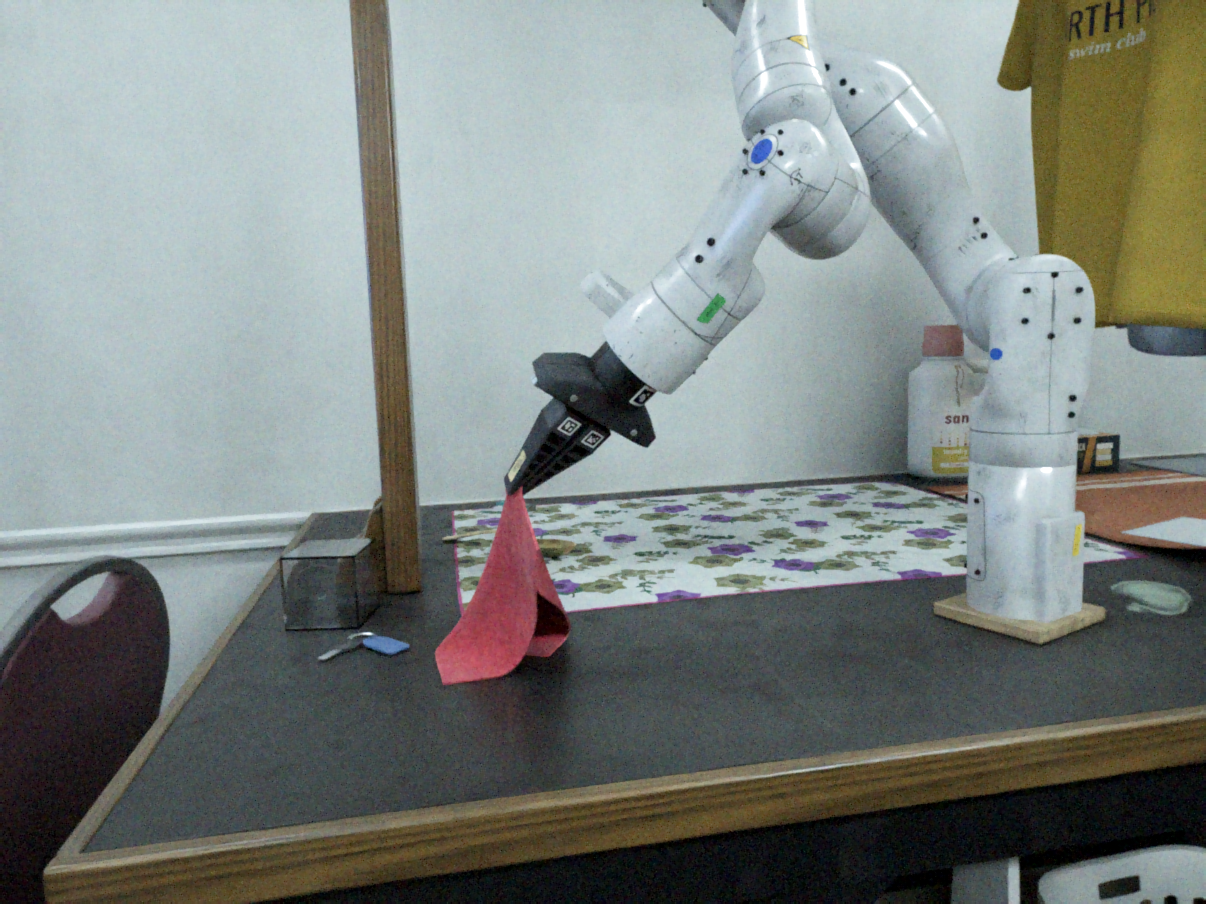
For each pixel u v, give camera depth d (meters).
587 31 1.509
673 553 1.117
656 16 1.530
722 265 0.591
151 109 1.391
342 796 0.537
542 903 0.586
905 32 1.622
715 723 0.621
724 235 0.586
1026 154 1.699
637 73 1.534
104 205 1.394
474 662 0.745
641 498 1.515
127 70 1.378
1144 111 1.060
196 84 1.400
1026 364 0.752
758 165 0.565
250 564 1.501
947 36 1.639
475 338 1.532
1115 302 1.111
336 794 0.539
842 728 0.606
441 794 0.535
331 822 0.506
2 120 1.352
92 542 1.437
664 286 0.615
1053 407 0.756
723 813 0.544
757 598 0.915
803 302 1.644
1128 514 1.243
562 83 1.511
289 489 1.499
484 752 0.589
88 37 1.362
